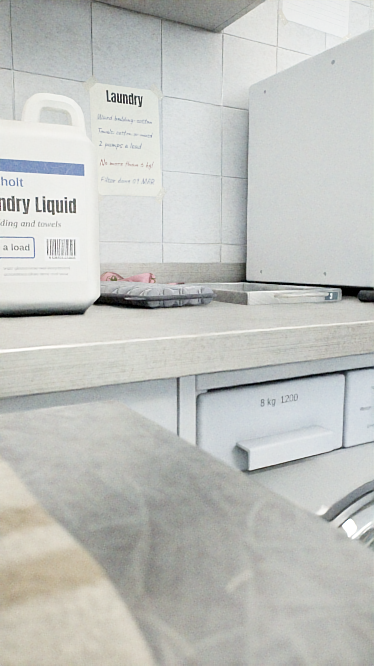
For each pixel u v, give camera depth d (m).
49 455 0.173
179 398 0.510
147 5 1.015
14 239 0.571
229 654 0.085
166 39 1.078
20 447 0.180
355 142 0.900
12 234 0.569
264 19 1.188
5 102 0.942
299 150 1.018
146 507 0.136
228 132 1.177
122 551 0.116
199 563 0.111
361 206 0.898
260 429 0.593
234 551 0.115
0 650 0.079
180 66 1.101
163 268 1.113
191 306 0.739
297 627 0.092
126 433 0.195
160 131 1.096
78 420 0.210
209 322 0.546
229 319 0.574
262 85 1.100
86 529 0.125
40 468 0.162
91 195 0.607
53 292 0.594
